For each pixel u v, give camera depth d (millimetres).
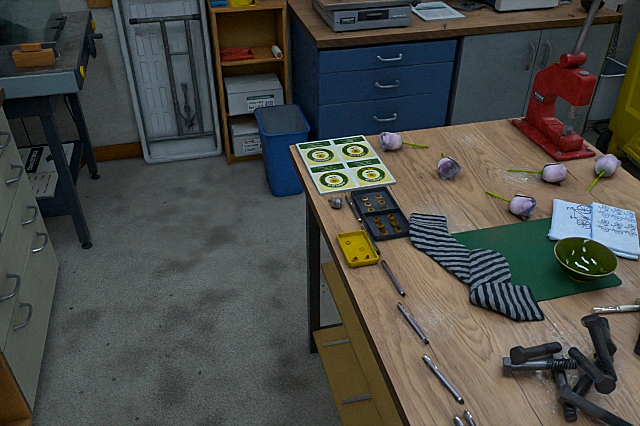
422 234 1324
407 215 1415
